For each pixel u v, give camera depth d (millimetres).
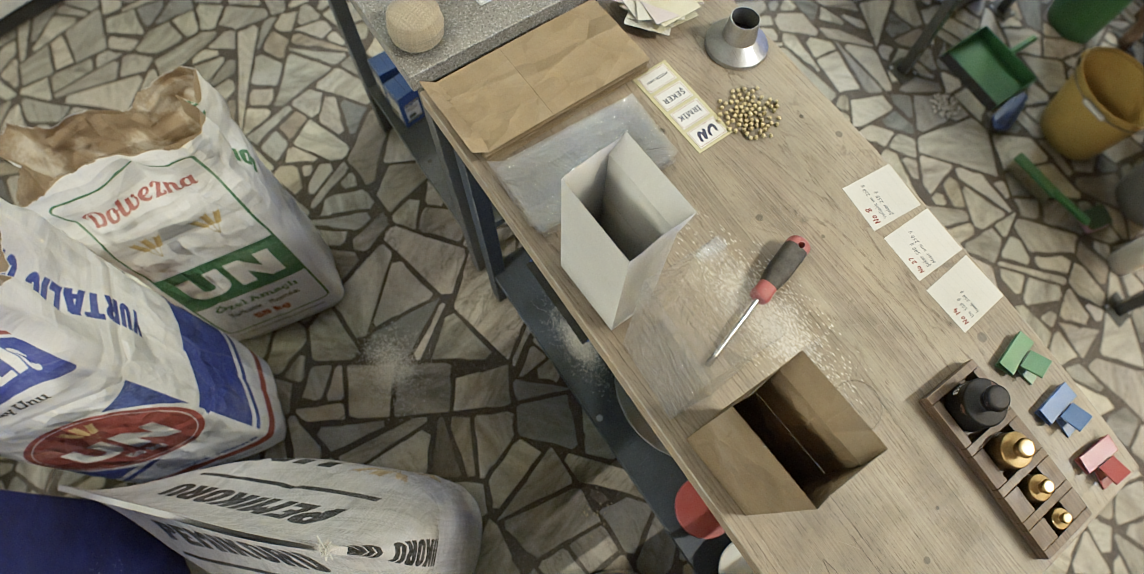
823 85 1938
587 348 1465
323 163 1821
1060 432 775
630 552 1491
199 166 1009
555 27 935
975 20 2051
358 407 1592
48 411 897
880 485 752
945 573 719
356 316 1670
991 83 1958
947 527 736
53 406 890
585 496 1532
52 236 835
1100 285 1737
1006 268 1748
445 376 1622
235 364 1359
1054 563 1484
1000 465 737
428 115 1082
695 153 899
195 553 998
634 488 1539
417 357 1637
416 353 1640
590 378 1443
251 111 1877
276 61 1939
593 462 1558
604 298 756
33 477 1511
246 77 1918
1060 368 803
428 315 1674
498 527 1506
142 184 1006
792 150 903
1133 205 1768
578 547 1493
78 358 834
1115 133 1690
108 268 969
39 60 1948
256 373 1467
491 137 870
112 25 1993
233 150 1166
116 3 2025
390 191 1793
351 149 1837
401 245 1739
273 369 1620
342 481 1002
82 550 1127
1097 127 1707
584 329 830
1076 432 775
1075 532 733
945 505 745
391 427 1578
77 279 896
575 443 1572
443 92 893
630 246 757
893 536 733
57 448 1029
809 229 862
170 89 1049
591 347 1466
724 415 593
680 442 766
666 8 943
